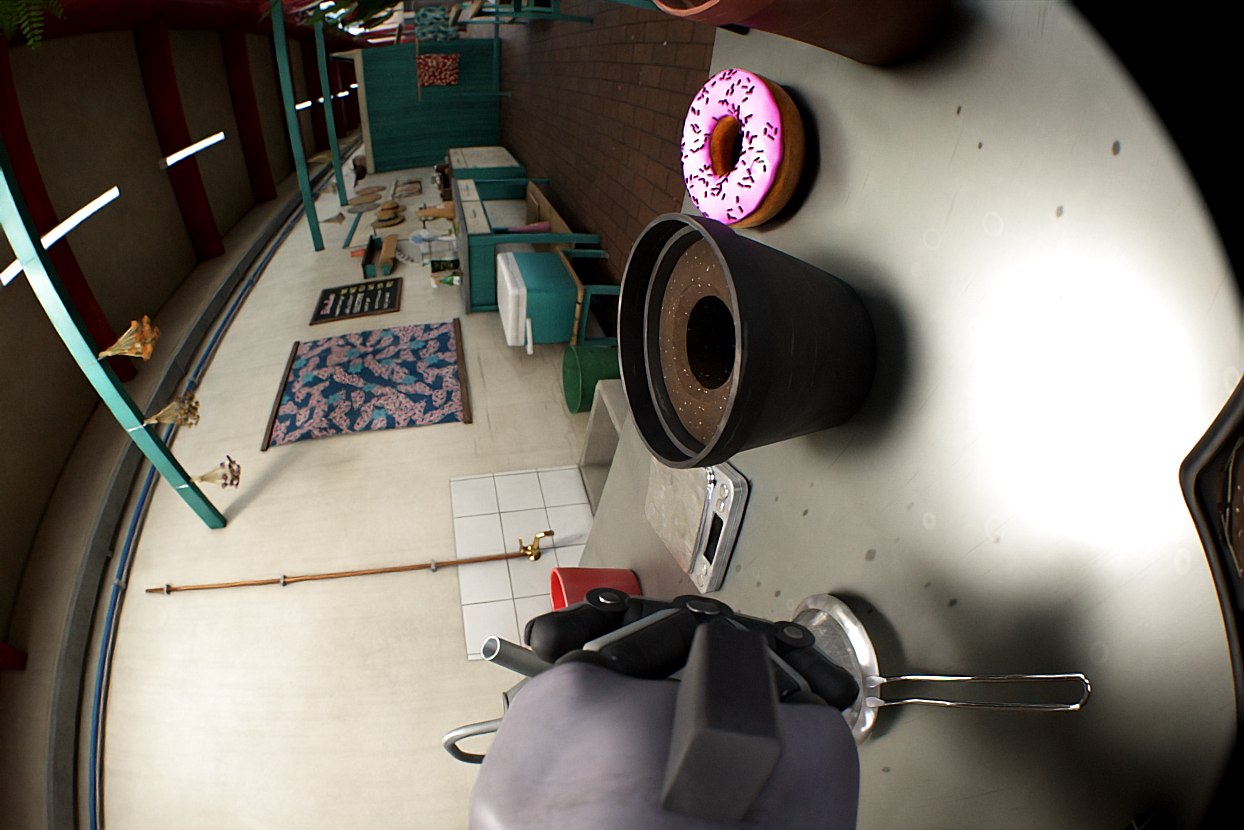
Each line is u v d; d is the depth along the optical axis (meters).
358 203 4.378
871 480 0.165
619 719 0.079
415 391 2.290
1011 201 0.052
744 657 0.066
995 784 0.077
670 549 0.372
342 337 2.606
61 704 1.125
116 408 1.110
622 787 0.064
